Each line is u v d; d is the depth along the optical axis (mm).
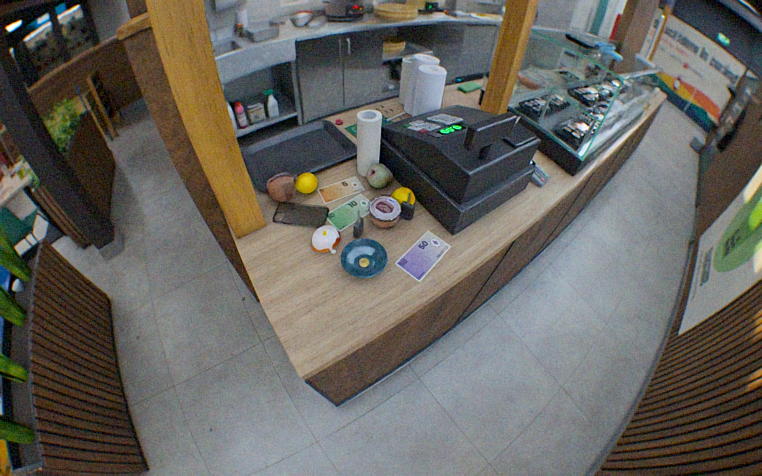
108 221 1610
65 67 1985
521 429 1169
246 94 2715
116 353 1235
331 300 647
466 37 2970
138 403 1092
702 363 783
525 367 1385
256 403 1223
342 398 1098
